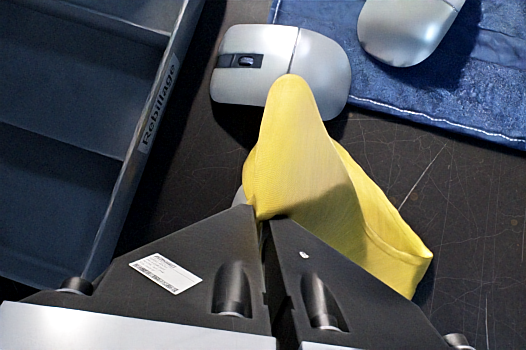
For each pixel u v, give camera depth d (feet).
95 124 0.880
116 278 0.225
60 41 0.906
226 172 0.871
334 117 0.844
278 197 0.384
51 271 0.828
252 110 0.886
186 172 0.873
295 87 0.521
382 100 0.870
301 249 0.324
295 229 0.365
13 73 0.899
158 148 0.881
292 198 0.406
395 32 0.822
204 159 0.875
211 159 0.875
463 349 0.233
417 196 0.855
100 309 0.196
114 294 0.210
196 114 0.888
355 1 0.900
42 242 0.851
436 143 0.868
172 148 0.880
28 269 0.793
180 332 0.188
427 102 0.868
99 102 0.886
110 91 0.889
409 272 0.792
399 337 0.231
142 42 0.890
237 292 0.254
